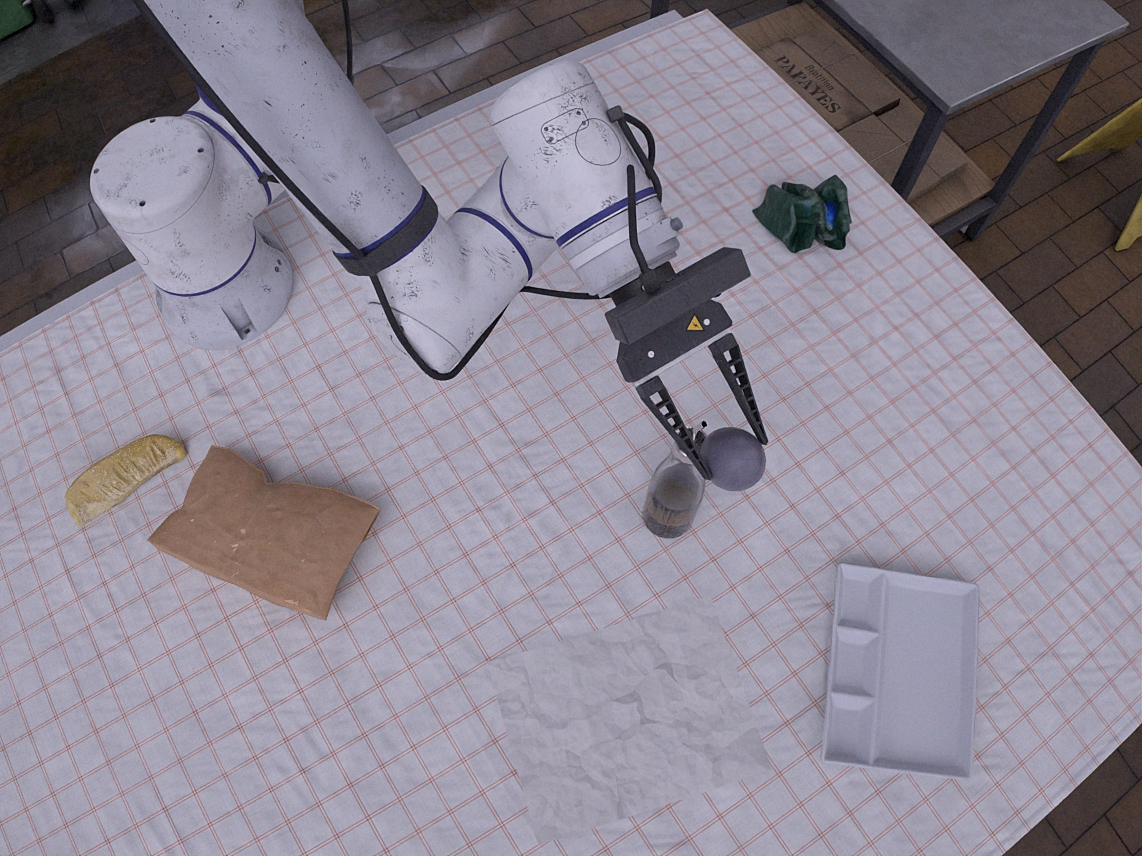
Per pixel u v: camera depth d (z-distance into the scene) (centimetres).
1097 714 94.9
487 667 98.1
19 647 97.9
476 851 89.7
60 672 96.8
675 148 129.9
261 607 100.7
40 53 261.6
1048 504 106.2
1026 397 112.6
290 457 108.7
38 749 92.8
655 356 75.1
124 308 118.1
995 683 96.8
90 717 94.7
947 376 113.8
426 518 105.4
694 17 142.7
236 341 114.2
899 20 151.2
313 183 66.4
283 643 98.9
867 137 213.2
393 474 107.8
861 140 212.7
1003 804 91.0
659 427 110.6
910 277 120.5
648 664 98.1
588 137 70.0
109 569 102.3
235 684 96.8
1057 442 109.8
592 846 89.9
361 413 111.3
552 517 105.6
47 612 99.8
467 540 104.3
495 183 80.2
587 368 114.0
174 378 113.4
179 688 96.4
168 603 100.7
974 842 89.3
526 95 69.5
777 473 108.0
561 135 69.8
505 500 106.4
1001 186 206.7
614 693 96.8
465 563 103.1
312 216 69.6
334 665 97.9
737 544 104.2
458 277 76.1
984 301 119.0
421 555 103.5
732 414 111.3
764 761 93.6
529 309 117.8
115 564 102.6
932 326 117.1
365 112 67.1
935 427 110.7
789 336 116.2
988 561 103.1
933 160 210.6
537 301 118.3
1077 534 104.4
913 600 100.3
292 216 124.5
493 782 92.8
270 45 59.2
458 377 113.4
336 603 101.0
